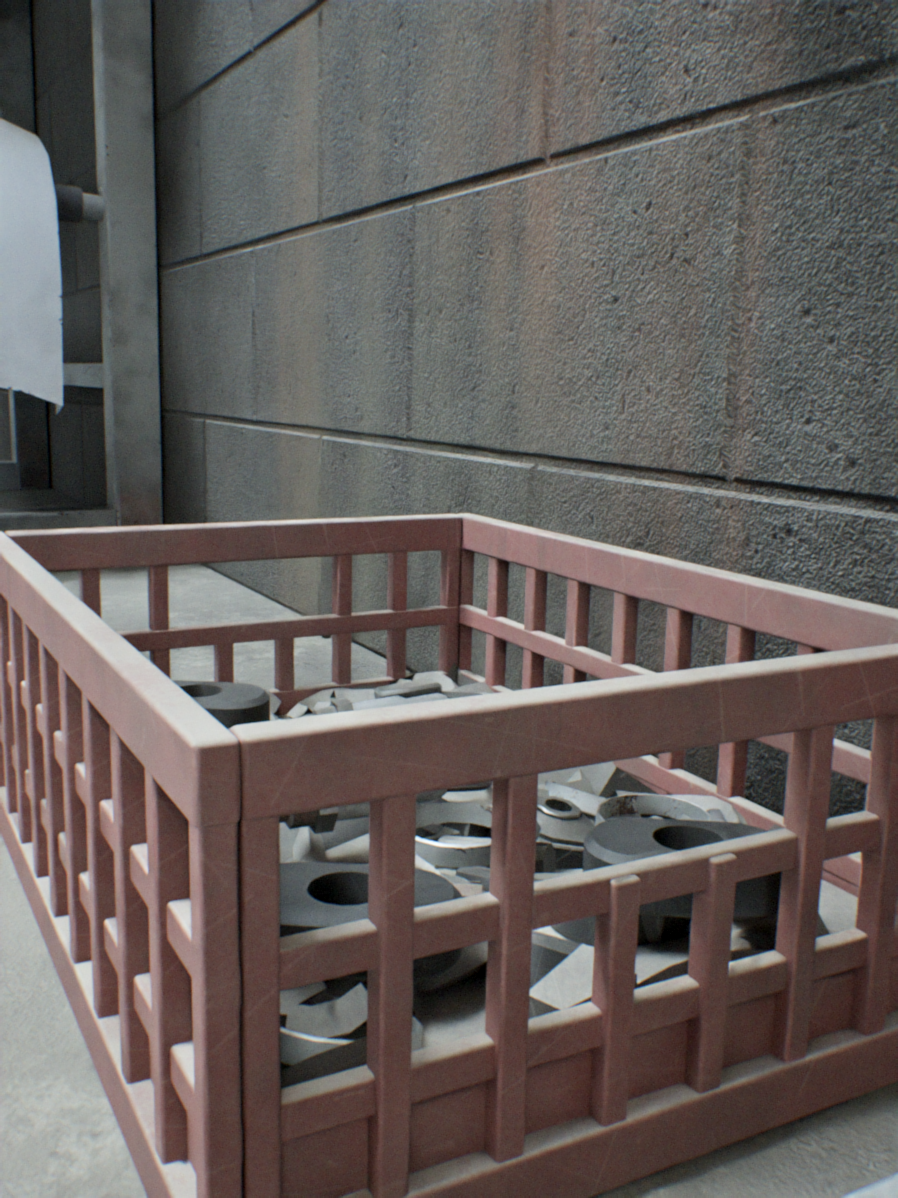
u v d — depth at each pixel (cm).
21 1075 42.6
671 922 42.9
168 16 152.7
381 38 98.3
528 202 80.3
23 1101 41.1
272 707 65.9
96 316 203.3
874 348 55.0
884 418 54.8
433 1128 33.4
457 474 91.8
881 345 54.7
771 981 38.5
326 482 115.8
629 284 71.1
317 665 104.1
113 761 35.6
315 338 116.0
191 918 28.6
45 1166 37.7
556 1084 35.4
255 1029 29.3
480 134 85.2
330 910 36.2
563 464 79.3
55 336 134.8
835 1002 41.0
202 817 27.5
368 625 72.3
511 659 86.5
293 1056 33.2
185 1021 33.0
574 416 77.2
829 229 57.0
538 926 33.4
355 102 103.7
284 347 123.7
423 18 91.6
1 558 54.6
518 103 80.5
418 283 95.6
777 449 61.1
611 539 74.4
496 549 70.6
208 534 66.3
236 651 108.7
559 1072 35.4
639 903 35.1
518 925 32.7
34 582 47.3
